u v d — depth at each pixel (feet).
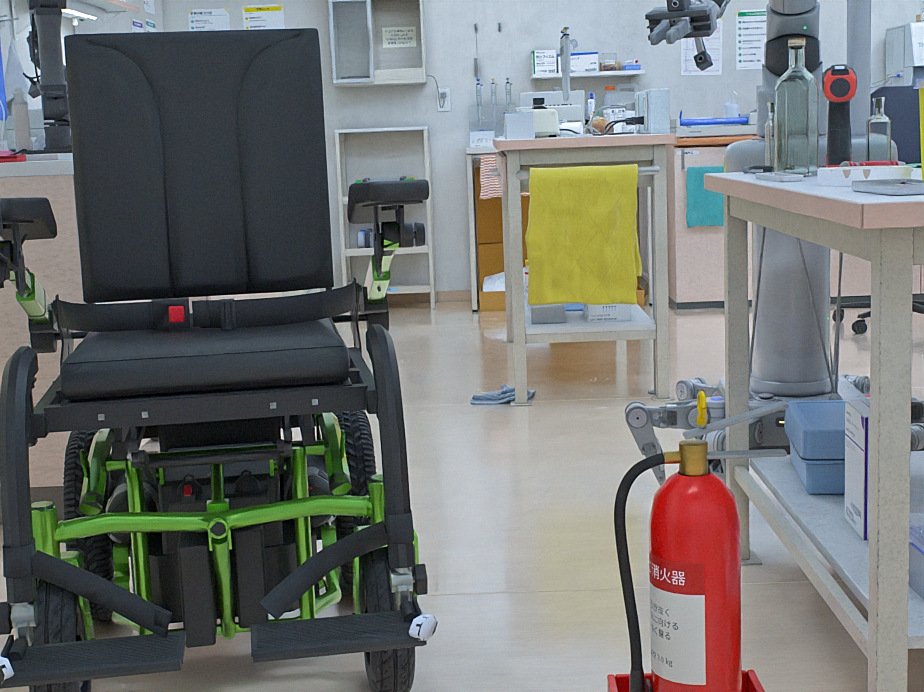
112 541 8.535
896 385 5.334
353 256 22.962
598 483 10.954
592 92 22.509
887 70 22.163
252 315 6.964
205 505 6.882
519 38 22.376
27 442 5.809
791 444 8.441
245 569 7.033
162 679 7.290
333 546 6.198
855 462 7.038
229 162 7.859
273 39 7.857
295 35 7.906
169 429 7.995
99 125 7.709
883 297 5.280
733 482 8.774
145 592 7.039
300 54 7.867
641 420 9.878
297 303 7.054
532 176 13.471
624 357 16.870
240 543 7.008
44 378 10.226
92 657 5.493
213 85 7.802
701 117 22.138
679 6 7.436
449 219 22.855
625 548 6.000
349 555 6.173
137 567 7.013
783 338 9.543
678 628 5.897
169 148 7.797
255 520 6.606
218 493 6.816
